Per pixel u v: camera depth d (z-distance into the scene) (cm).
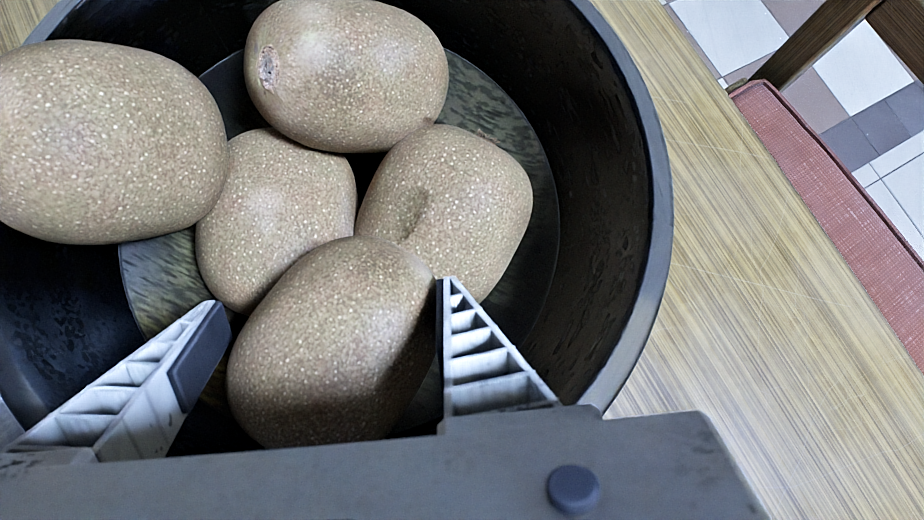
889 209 111.8
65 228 13.8
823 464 23.3
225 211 17.6
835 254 25.8
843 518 22.8
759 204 26.2
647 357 24.1
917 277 55.6
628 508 6.1
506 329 19.7
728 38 119.9
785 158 57.7
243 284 17.5
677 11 120.9
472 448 7.2
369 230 18.4
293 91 16.1
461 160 17.4
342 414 13.4
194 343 13.7
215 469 7.3
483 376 11.8
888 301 54.4
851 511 22.9
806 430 23.7
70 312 16.2
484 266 18.0
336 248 15.1
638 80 17.0
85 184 13.3
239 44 20.7
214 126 16.3
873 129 116.4
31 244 15.8
